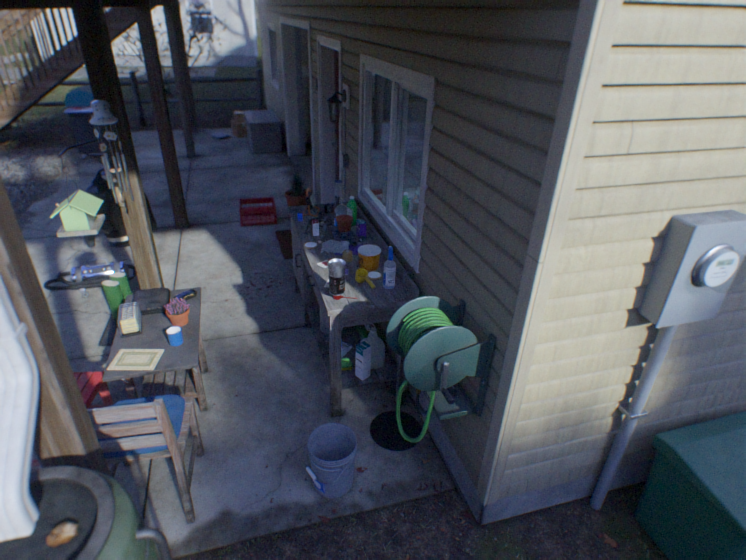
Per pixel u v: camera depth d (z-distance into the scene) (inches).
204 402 123.96
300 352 147.63
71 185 276.23
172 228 226.78
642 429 97.78
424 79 98.07
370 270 123.53
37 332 54.07
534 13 62.77
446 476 109.55
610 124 60.69
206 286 180.86
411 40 103.25
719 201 71.75
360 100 145.69
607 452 98.38
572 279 71.46
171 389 122.26
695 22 56.37
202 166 314.74
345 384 123.55
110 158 116.23
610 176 63.85
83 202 105.47
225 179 292.41
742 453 87.76
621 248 71.13
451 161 92.22
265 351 147.65
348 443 106.75
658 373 89.40
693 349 88.74
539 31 61.97
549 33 60.15
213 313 165.15
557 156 60.98
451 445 108.79
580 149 60.10
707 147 65.94
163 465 110.33
